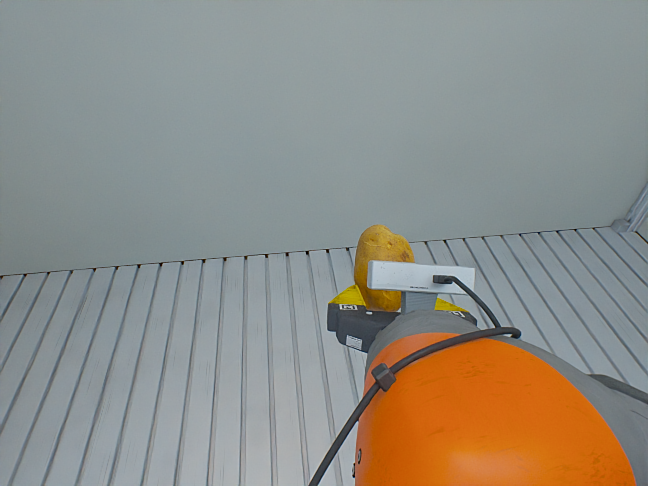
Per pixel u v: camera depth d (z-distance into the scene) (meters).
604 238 1.160
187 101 0.816
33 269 1.046
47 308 0.972
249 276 1.047
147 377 0.845
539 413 0.177
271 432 0.778
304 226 1.059
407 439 0.176
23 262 1.028
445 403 0.181
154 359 0.875
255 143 0.892
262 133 0.879
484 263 1.085
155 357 0.879
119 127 0.834
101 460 0.731
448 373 0.199
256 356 0.881
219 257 1.094
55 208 0.938
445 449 0.164
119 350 0.891
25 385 0.833
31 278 1.040
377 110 0.876
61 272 1.055
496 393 0.183
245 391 0.836
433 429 0.171
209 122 0.849
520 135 0.959
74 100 0.790
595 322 0.951
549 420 0.175
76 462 0.729
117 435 0.762
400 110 0.882
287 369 0.859
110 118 0.820
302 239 1.088
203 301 0.988
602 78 0.892
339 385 0.834
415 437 0.174
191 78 0.788
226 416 0.787
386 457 0.183
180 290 1.013
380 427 0.197
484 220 1.121
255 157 0.914
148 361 0.872
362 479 0.200
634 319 0.958
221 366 0.863
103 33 0.723
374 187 1.006
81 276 1.045
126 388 0.828
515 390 0.185
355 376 0.848
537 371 0.200
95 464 0.727
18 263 1.028
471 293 0.309
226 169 0.925
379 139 0.921
